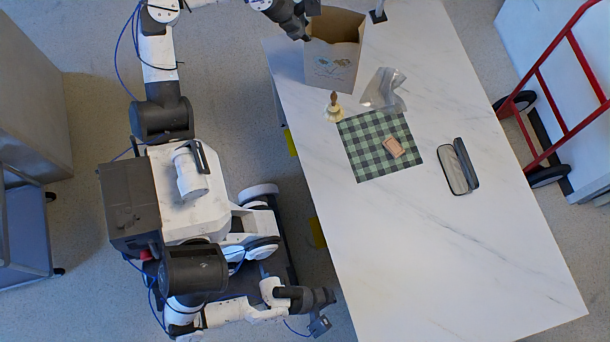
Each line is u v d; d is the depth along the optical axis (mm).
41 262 2280
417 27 1960
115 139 2643
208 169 1172
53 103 2550
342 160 1779
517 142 2627
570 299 1617
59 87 2689
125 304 2364
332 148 1794
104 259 2434
